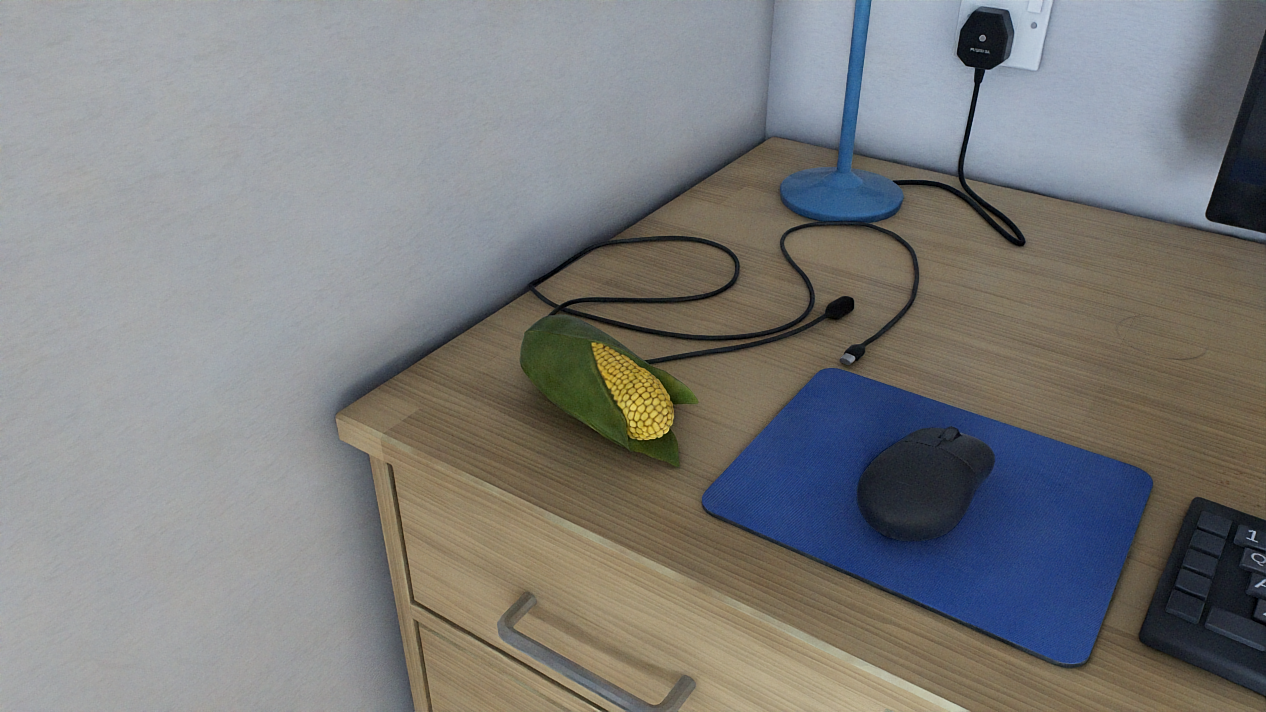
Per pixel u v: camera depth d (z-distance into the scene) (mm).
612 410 639
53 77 498
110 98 525
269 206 630
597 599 653
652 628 633
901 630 537
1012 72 1006
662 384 661
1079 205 1001
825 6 1084
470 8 725
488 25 746
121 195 546
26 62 486
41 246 519
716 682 621
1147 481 635
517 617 680
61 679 607
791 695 585
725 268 889
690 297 837
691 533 601
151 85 542
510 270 859
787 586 564
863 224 955
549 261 903
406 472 715
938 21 1024
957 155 1076
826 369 744
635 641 650
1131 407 709
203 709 713
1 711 580
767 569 576
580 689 714
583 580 652
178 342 605
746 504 617
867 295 847
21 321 522
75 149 518
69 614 598
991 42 971
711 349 768
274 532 719
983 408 709
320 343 701
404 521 748
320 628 793
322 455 736
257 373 662
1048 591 555
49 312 533
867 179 1011
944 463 590
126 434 594
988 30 968
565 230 910
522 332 797
